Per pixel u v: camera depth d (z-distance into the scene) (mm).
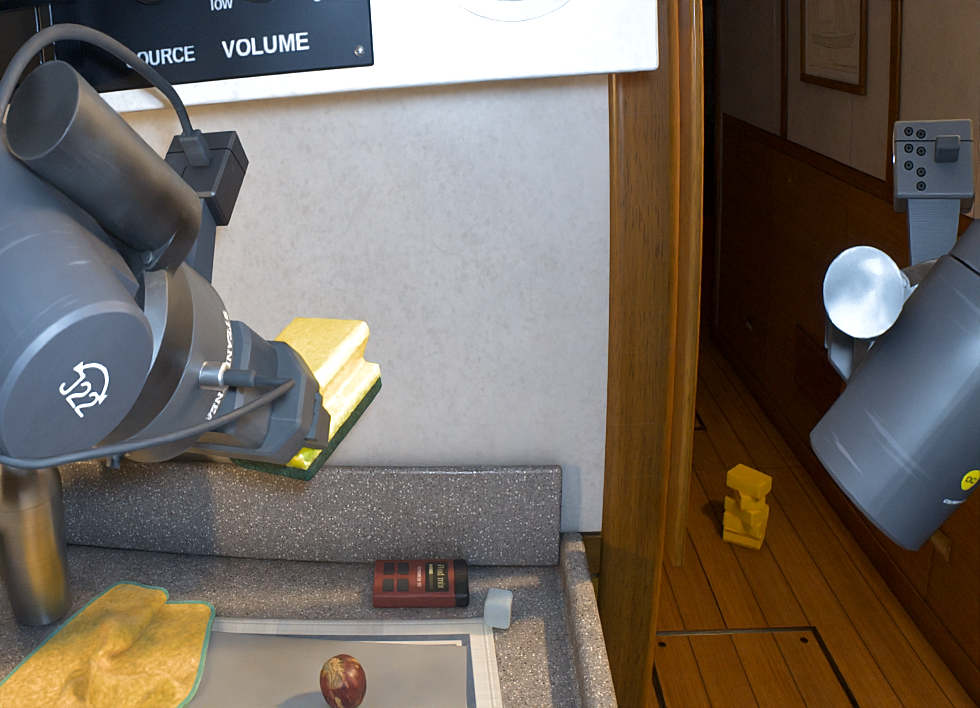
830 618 1889
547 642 717
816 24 2358
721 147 3446
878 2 1964
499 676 688
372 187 809
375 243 819
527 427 814
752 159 3050
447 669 702
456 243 798
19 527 794
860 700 1633
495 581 814
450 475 828
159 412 356
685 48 668
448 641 741
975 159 1573
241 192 844
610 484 796
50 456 280
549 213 769
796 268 2634
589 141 746
